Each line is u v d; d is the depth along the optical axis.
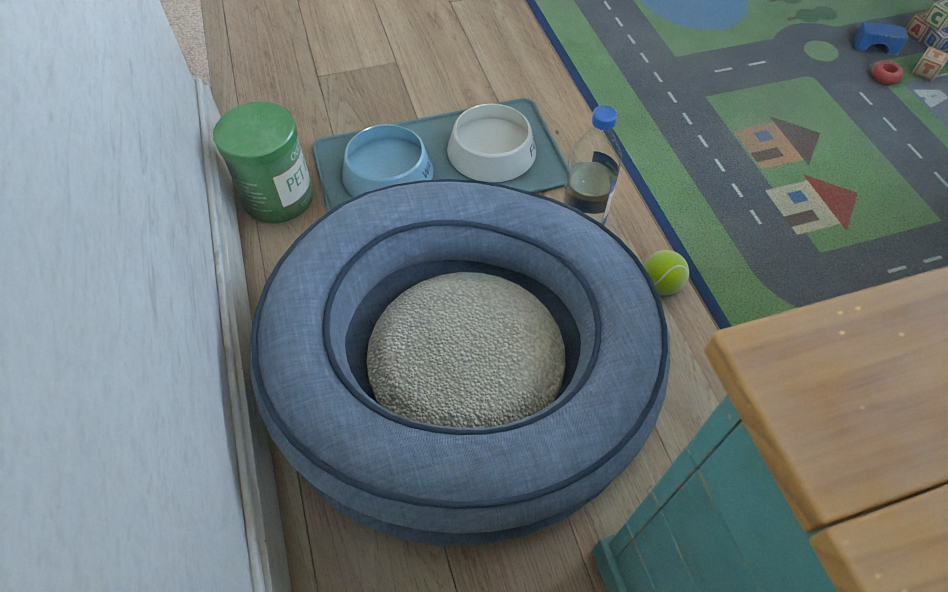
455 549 0.766
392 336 0.830
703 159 1.114
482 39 1.293
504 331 0.833
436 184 0.872
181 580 0.466
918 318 0.363
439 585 0.744
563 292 0.857
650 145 1.131
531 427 0.695
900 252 1.012
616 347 0.761
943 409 0.333
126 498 0.412
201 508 0.551
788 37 1.306
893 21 1.342
